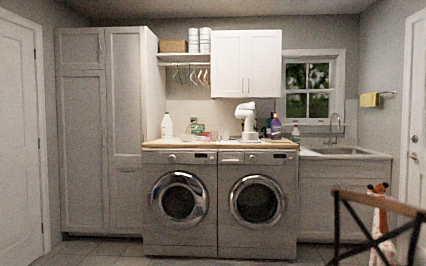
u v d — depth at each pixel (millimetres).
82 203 2356
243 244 2075
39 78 2099
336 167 2192
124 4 2474
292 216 2037
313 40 2747
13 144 1874
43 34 2158
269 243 2061
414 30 1893
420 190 1839
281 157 2010
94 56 2271
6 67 1812
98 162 2324
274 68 2342
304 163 2199
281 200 1980
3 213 1788
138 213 2327
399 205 1135
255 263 2019
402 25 2025
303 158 2181
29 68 2012
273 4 2477
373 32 2445
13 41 1877
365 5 2505
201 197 2020
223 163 2043
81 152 2329
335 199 1290
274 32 2319
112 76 2266
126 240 2409
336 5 2503
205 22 2808
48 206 2194
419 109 1840
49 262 2055
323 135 2796
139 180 2309
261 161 2023
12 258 1858
